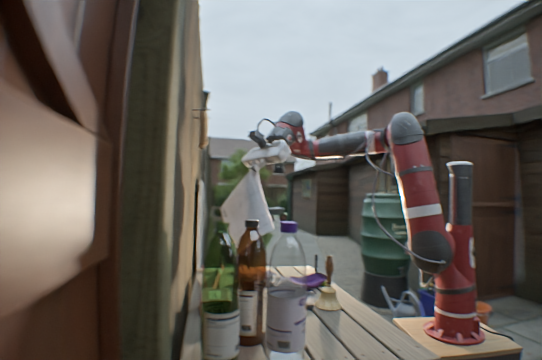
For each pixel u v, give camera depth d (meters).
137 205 0.392
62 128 0.225
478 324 0.931
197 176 1.642
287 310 0.551
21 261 0.173
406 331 1.026
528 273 2.909
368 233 2.994
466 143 2.960
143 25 0.400
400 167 0.911
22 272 0.173
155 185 0.398
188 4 0.718
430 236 0.845
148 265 0.392
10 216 0.162
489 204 2.992
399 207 2.887
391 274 2.876
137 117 0.395
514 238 3.081
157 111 0.401
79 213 0.265
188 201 1.071
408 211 0.891
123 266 0.385
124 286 0.384
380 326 0.765
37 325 0.221
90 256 0.292
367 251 2.993
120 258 0.382
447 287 0.976
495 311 2.669
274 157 0.973
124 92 0.380
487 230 2.991
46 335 0.234
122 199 0.388
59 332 0.259
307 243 6.909
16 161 0.167
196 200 1.634
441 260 0.835
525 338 2.042
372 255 2.933
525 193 3.008
